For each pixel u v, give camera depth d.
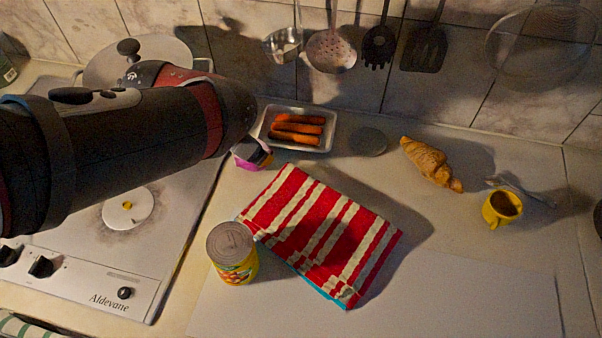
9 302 0.650
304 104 0.905
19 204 0.236
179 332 0.616
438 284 0.648
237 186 0.775
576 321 0.607
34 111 0.250
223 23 0.781
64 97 0.278
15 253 0.687
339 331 0.609
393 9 0.664
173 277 0.669
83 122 0.275
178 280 0.666
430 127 0.852
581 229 0.699
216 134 0.395
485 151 0.809
